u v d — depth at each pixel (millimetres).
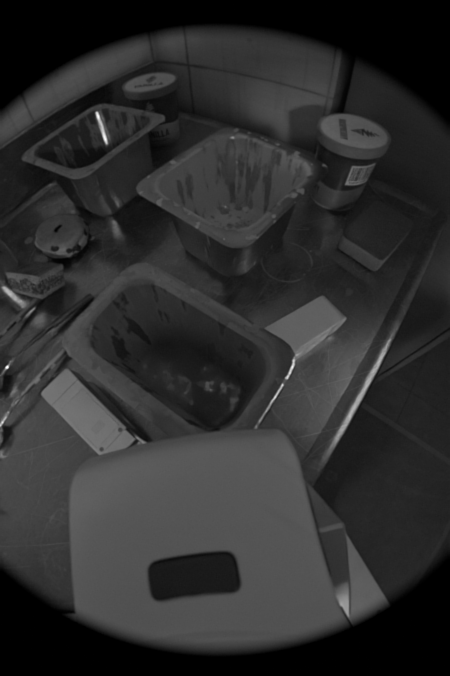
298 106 434
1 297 372
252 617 55
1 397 309
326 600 57
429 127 344
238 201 414
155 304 268
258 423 189
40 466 275
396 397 1153
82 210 436
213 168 358
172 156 485
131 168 388
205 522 64
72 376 258
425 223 391
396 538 926
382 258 331
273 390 198
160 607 56
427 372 1189
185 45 439
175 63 487
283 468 69
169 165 314
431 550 887
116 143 445
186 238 342
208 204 393
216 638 51
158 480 68
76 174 320
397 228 346
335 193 376
